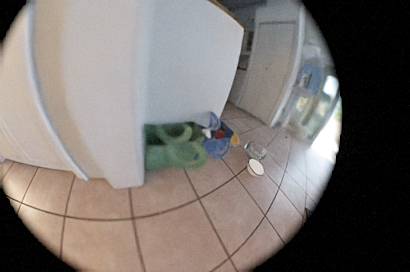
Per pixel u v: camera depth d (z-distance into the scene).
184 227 0.225
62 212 0.146
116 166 0.255
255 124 1.161
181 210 0.293
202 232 0.199
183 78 0.400
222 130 0.553
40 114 0.134
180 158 0.491
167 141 0.386
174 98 0.438
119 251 0.113
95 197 0.271
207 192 0.368
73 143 0.229
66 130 0.201
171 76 0.380
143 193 0.349
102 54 0.116
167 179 0.431
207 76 0.429
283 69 0.789
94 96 0.144
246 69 1.524
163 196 0.348
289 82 0.724
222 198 0.330
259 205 0.240
